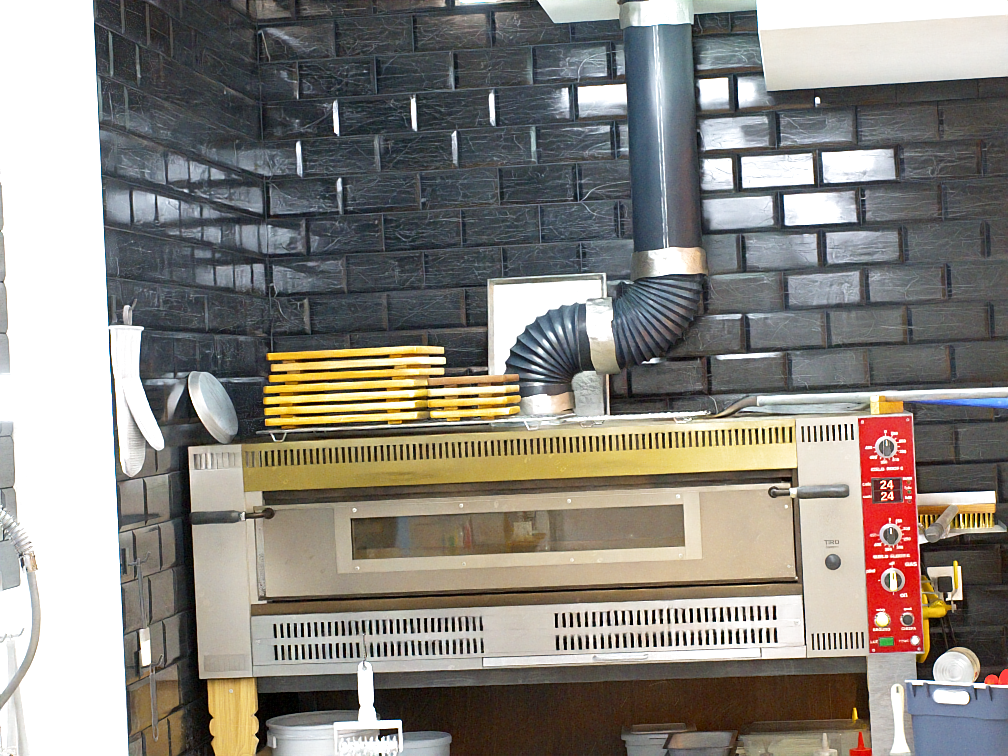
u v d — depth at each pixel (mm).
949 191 6224
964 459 6220
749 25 6284
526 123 6352
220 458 5407
